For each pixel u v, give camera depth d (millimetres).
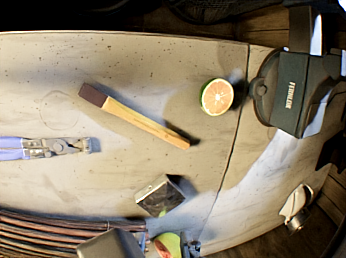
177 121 302
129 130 304
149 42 280
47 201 332
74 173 319
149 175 320
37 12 1171
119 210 336
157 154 312
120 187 325
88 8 922
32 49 282
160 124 303
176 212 339
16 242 254
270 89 273
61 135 306
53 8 1167
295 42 234
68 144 306
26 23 1182
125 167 317
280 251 274
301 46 221
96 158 313
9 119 302
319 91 181
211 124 303
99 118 301
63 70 287
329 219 213
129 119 283
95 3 917
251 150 319
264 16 861
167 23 1181
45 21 1181
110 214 338
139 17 1177
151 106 297
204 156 315
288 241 293
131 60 285
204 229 359
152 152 312
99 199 330
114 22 1183
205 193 331
